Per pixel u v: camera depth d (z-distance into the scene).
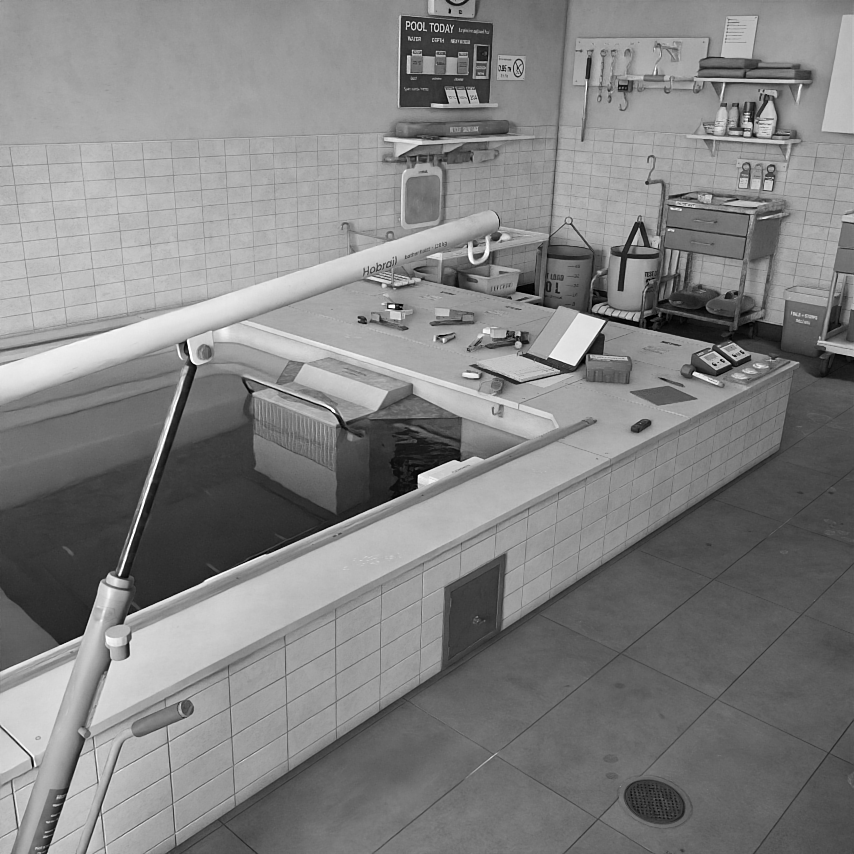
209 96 4.566
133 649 1.976
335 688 2.290
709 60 5.657
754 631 2.868
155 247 4.553
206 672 1.931
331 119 5.168
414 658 2.512
